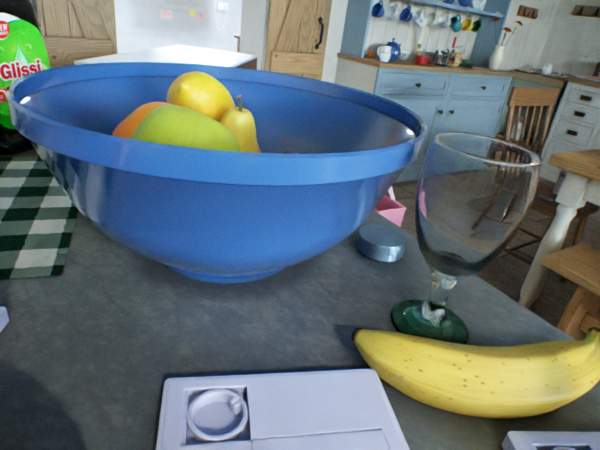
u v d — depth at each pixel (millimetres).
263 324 287
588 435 223
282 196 215
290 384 231
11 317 263
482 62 3675
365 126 394
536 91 2018
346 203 244
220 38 5820
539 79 3872
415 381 229
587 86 3515
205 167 193
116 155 194
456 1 3350
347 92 415
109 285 304
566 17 4080
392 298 333
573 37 4056
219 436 199
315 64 2872
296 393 226
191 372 243
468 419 237
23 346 244
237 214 219
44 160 243
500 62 3428
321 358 266
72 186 236
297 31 2727
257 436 201
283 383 231
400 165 248
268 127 449
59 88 327
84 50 2136
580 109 3589
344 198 238
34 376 226
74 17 2067
